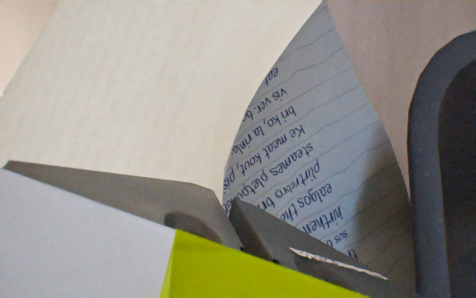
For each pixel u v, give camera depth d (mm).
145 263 93
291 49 325
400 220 315
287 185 307
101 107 233
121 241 95
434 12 387
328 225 305
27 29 360
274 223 152
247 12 208
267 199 307
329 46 327
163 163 201
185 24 225
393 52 375
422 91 287
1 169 97
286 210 304
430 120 282
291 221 303
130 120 222
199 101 201
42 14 364
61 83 250
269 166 310
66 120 241
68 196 98
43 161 238
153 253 95
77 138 233
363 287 121
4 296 82
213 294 71
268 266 77
